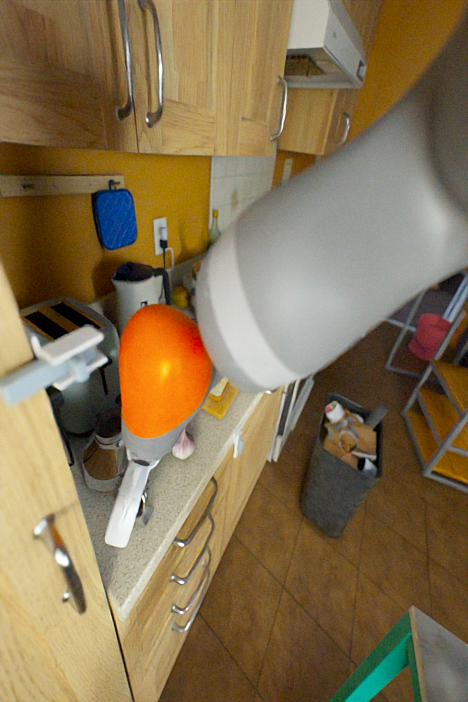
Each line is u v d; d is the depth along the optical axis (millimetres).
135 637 600
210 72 655
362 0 1396
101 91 454
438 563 1437
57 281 791
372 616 1243
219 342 210
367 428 1360
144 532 506
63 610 360
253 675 1072
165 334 294
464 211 161
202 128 672
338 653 1145
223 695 1031
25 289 730
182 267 1227
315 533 1447
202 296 217
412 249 178
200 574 980
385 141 178
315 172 187
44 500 278
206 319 214
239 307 189
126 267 808
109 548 485
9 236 671
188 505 551
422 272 184
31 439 245
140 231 988
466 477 1751
